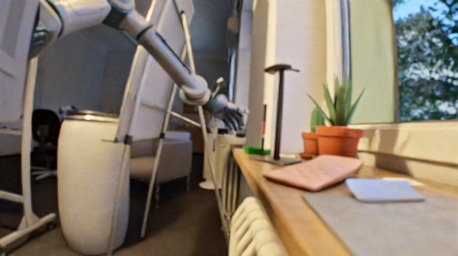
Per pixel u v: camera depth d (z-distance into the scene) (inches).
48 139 95.90
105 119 49.33
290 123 34.52
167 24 44.43
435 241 4.95
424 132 14.71
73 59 215.11
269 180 13.73
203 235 67.37
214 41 253.68
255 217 21.40
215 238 65.99
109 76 285.82
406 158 17.32
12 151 141.56
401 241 5.22
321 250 5.27
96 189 47.31
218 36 238.30
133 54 287.68
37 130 94.09
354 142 18.11
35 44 12.04
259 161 21.74
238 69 125.00
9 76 7.97
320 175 12.56
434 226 5.96
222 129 160.75
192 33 232.79
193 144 276.42
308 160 25.29
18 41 8.26
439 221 6.32
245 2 116.32
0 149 129.40
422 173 15.32
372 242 5.32
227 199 72.36
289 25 34.60
